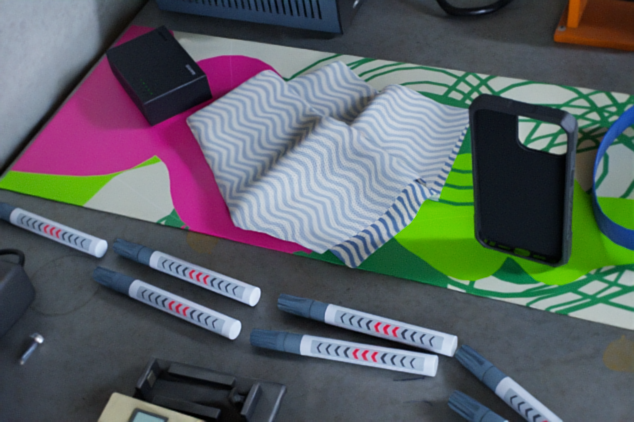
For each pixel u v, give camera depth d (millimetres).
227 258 830
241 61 1012
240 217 837
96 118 982
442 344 722
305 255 817
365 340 752
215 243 844
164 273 829
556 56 949
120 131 963
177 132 949
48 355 786
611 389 692
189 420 682
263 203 839
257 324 777
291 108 918
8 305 796
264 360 752
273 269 814
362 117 886
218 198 878
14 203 916
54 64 1022
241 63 1010
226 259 829
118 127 967
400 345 744
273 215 831
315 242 813
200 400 718
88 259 853
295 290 795
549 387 700
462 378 716
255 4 1052
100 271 824
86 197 904
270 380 739
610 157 844
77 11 1040
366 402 714
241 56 1018
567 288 755
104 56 1057
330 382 730
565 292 753
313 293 791
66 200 905
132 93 973
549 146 863
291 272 809
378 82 957
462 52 974
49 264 855
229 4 1060
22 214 881
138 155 934
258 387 706
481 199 769
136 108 984
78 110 995
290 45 1023
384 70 969
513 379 709
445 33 999
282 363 748
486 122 709
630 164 835
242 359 756
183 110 965
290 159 860
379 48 998
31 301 823
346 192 843
